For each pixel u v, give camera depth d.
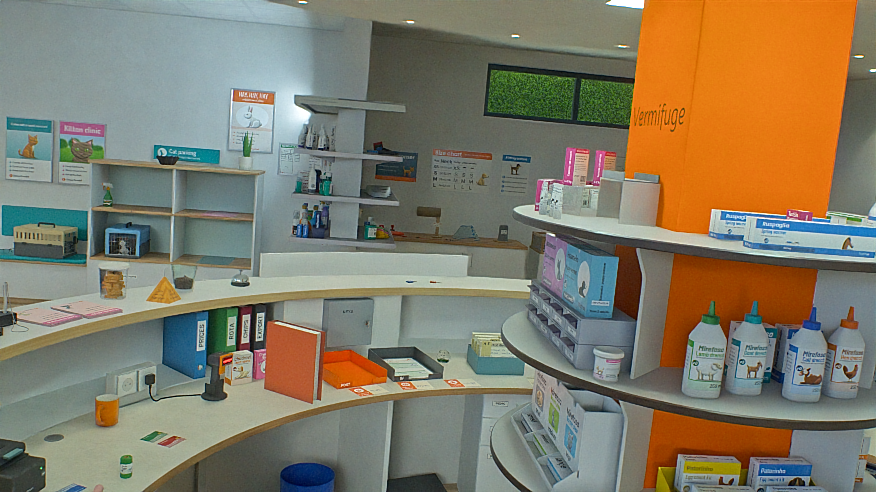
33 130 7.129
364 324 3.639
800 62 1.622
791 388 1.503
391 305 3.773
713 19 1.586
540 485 1.695
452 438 4.007
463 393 3.370
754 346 1.502
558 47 7.207
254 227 7.024
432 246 7.236
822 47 1.623
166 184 7.346
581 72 7.751
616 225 1.675
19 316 2.552
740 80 1.612
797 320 1.709
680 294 1.667
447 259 4.126
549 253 1.935
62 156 7.194
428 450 3.979
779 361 1.634
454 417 3.991
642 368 1.600
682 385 1.504
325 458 3.726
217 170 6.899
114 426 2.608
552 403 1.885
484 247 7.296
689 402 1.446
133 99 7.217
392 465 3.919
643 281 1.544
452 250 7.264
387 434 3.301
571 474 1.656
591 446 1.651
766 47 1.608
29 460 2.085
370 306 3.641
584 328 1.599
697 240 1.492
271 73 7.332
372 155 5.308
